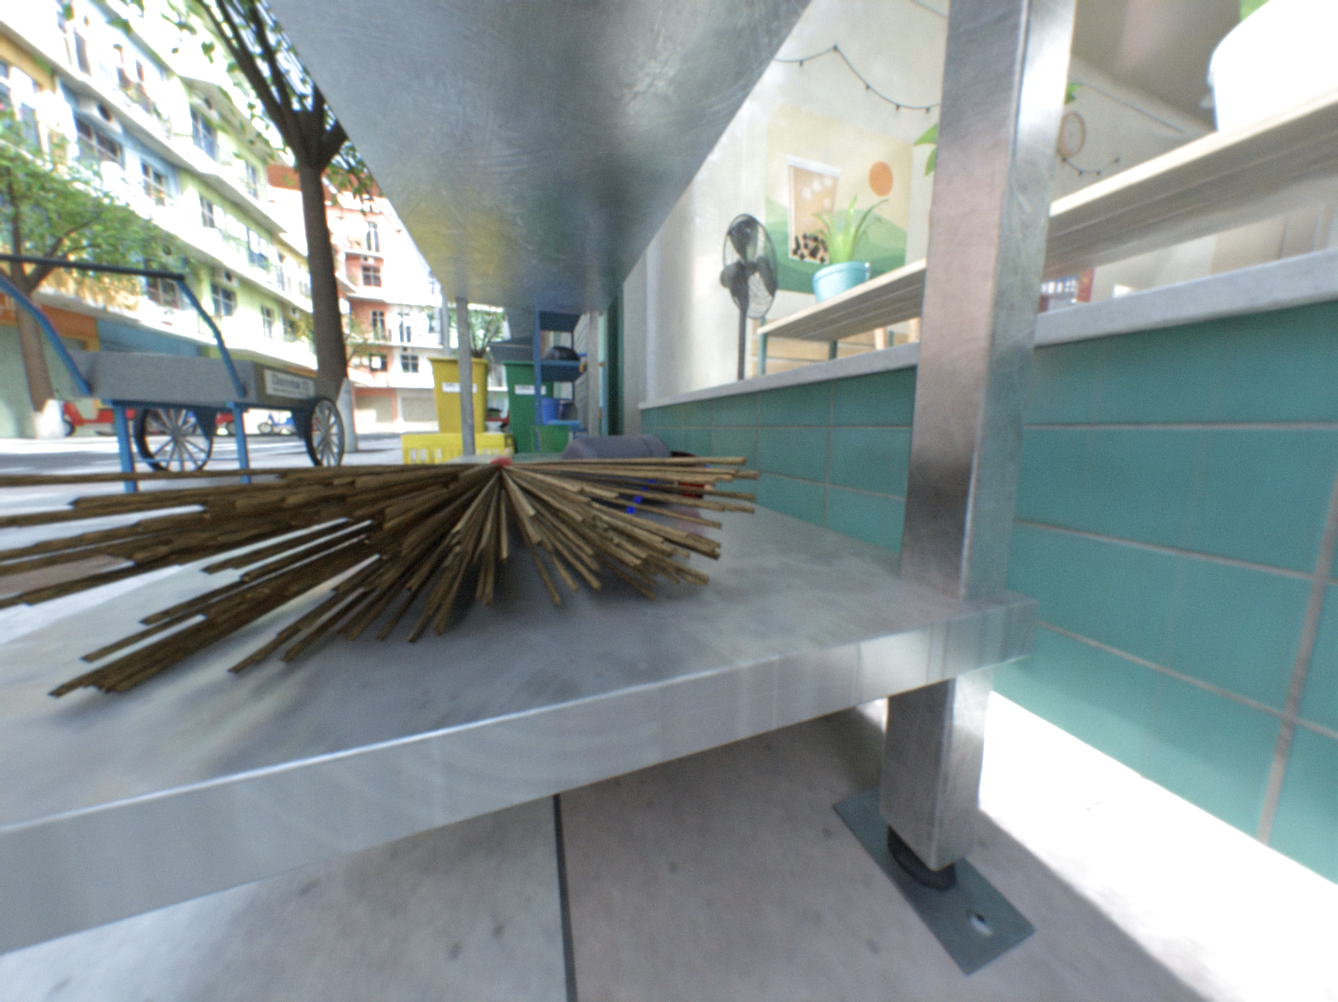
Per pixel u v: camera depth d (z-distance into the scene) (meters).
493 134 0.526
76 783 0.096
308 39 0.398
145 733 0.112
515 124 0.508
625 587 0.215
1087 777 0.301
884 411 0.508
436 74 0.437
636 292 1.528
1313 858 0.235
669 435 1.282
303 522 0.115
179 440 2.029
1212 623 0.267
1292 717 0.240
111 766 0.101
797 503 0.679
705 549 0.189
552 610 0.188
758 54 0.413
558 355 2.310
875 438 0.522
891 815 0.241
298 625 0.137
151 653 0.139
